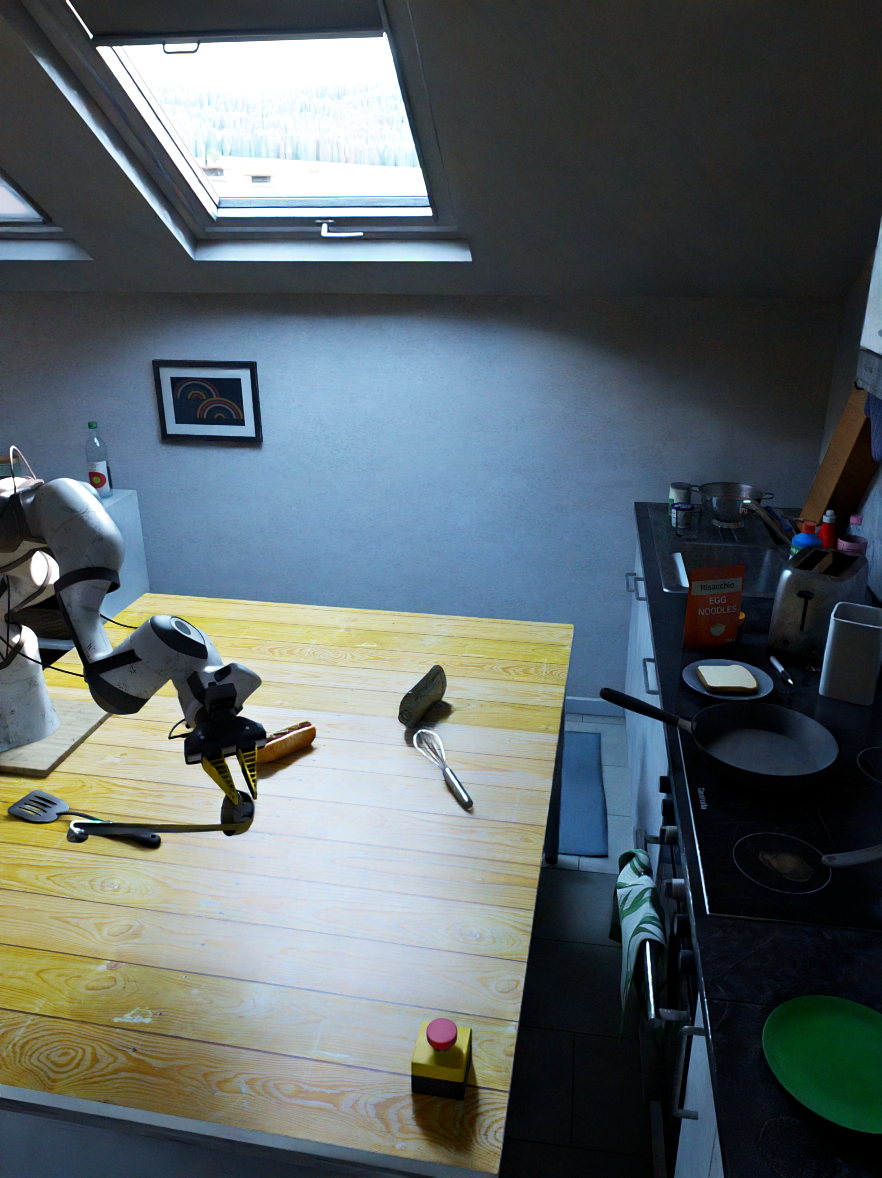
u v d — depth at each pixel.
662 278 2.910
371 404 3.314
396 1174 1.117
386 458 3.381
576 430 3.235
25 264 3.147
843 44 1.897
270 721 2.042
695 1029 1.233
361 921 1.454
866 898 1.337
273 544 3.581
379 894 1.513
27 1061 1.211
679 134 2.217
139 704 1.442
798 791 1.590
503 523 3.405
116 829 1.187
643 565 2.663
